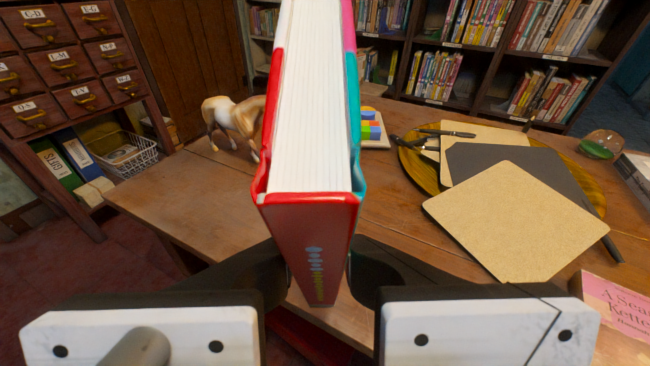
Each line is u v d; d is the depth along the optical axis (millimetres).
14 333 929
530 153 508
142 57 1490
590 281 313
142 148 1467
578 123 2376
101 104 1052
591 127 2320
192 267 605
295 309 316
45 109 910
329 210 53
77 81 977
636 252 383
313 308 308
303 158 60
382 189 479
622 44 1138
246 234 391
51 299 1026
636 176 494
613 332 269
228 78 2107
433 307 51
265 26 2009
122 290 1061
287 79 76
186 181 483
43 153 1036
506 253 362
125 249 1213
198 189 466
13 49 803
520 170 472
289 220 57
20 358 872
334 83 75
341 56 82
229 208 432
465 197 436
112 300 54
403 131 654
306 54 83
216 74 1990
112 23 1001
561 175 465
